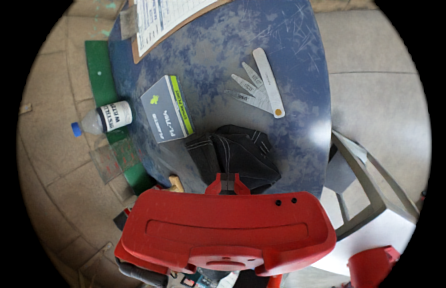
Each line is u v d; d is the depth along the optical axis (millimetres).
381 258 116
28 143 111
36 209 109
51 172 172
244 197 118
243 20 114
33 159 124
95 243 246
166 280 61
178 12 136
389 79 368
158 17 153
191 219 96
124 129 388
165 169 358
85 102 267
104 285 204
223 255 60
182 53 173
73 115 236
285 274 340
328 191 925
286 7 85
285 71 123
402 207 481
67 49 169
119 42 240
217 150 172
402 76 292
